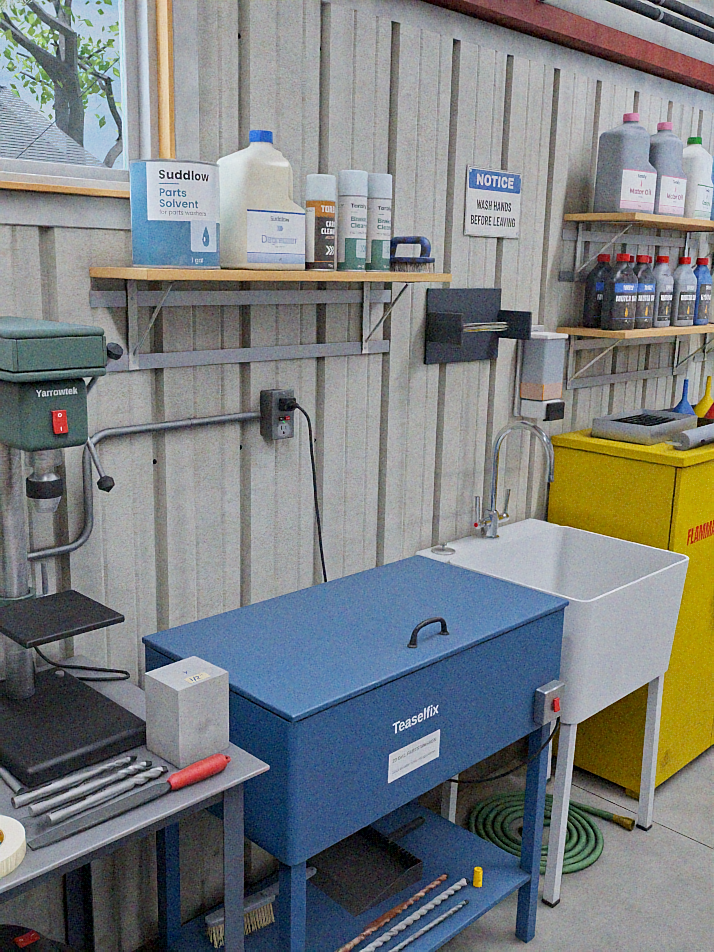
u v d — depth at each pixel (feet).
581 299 9.949
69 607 5.115
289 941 5.592
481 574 7.647
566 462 9.799
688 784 10.134
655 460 9.043
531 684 6.946
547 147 9.001
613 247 10.160
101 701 5.377
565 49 8.934
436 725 6.182
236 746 5.144
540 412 9.170
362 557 8.162
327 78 6.971
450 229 8.240
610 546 9.227
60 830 4.317
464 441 8.883
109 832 4.347
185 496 6.698
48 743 4.900
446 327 8.031
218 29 6.236
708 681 10.299
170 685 4.857
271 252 6.149
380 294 7.717
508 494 9.195
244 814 5.667
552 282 9.451
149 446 6.411
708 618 9.996
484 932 7.805
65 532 6.097
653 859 8.828
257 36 6.452
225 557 7.059
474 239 8.470
